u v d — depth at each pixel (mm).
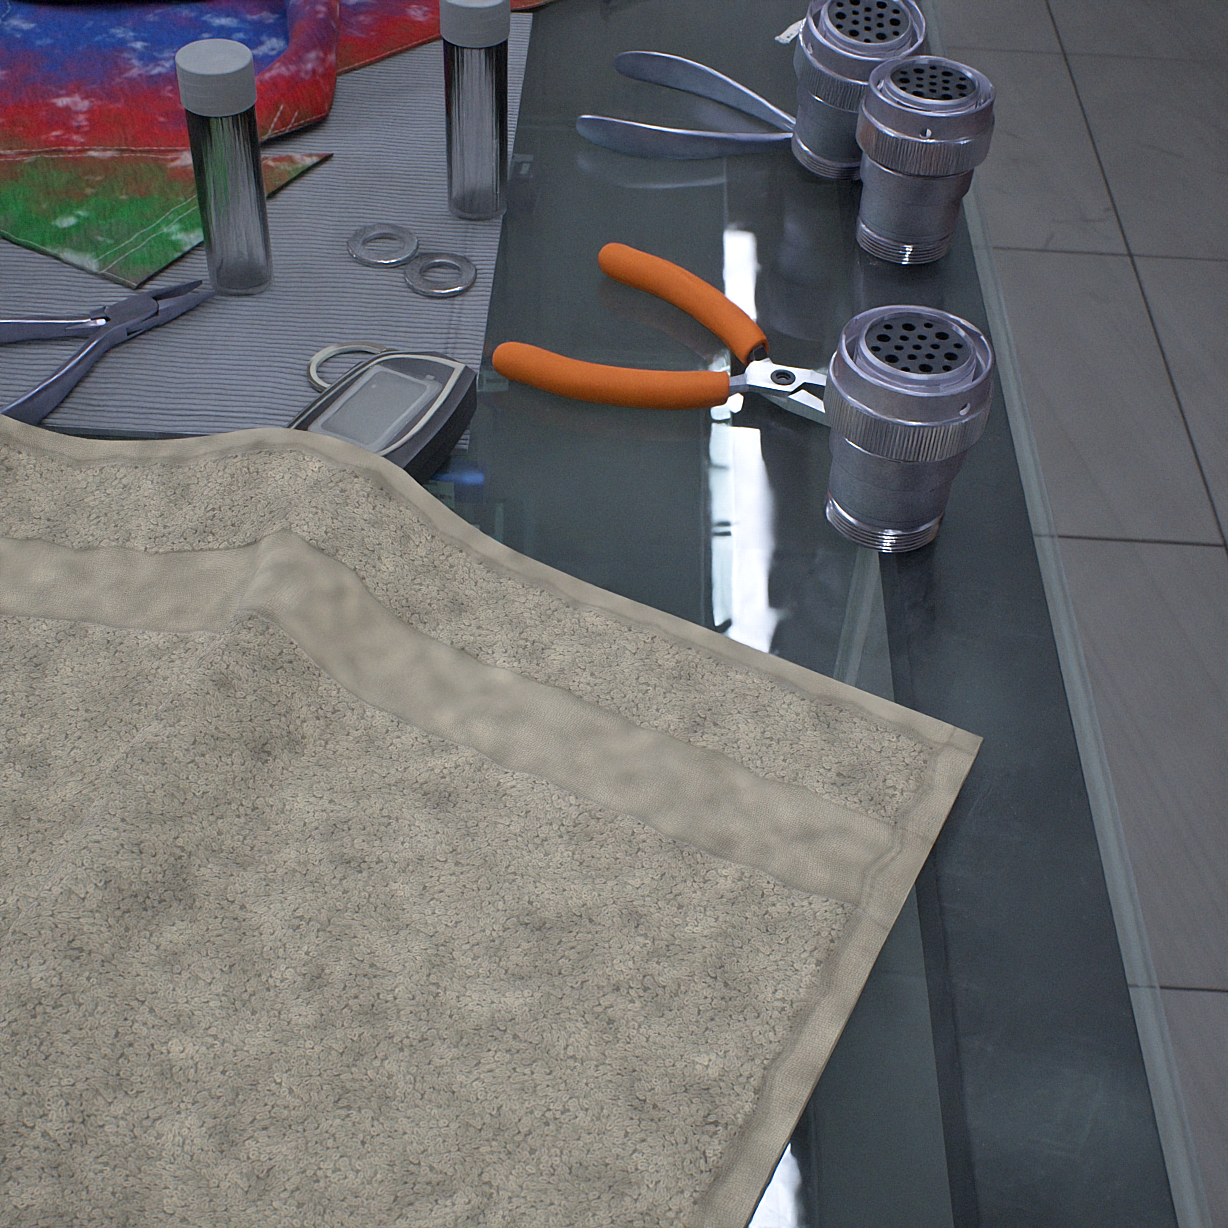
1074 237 2384
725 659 477
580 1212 360
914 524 511
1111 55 2784
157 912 402
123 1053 377
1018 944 430
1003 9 2890
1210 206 2458
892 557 538
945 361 482
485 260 616
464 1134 371
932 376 474
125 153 655
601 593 494
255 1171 364
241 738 438
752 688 469
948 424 478
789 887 420
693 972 403
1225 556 1920
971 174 614
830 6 627
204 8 743
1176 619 1844
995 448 572
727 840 431
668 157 677
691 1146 371
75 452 520
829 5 628
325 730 450
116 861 404
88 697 457
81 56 709
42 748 444
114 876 402
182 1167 363
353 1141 369
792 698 467
